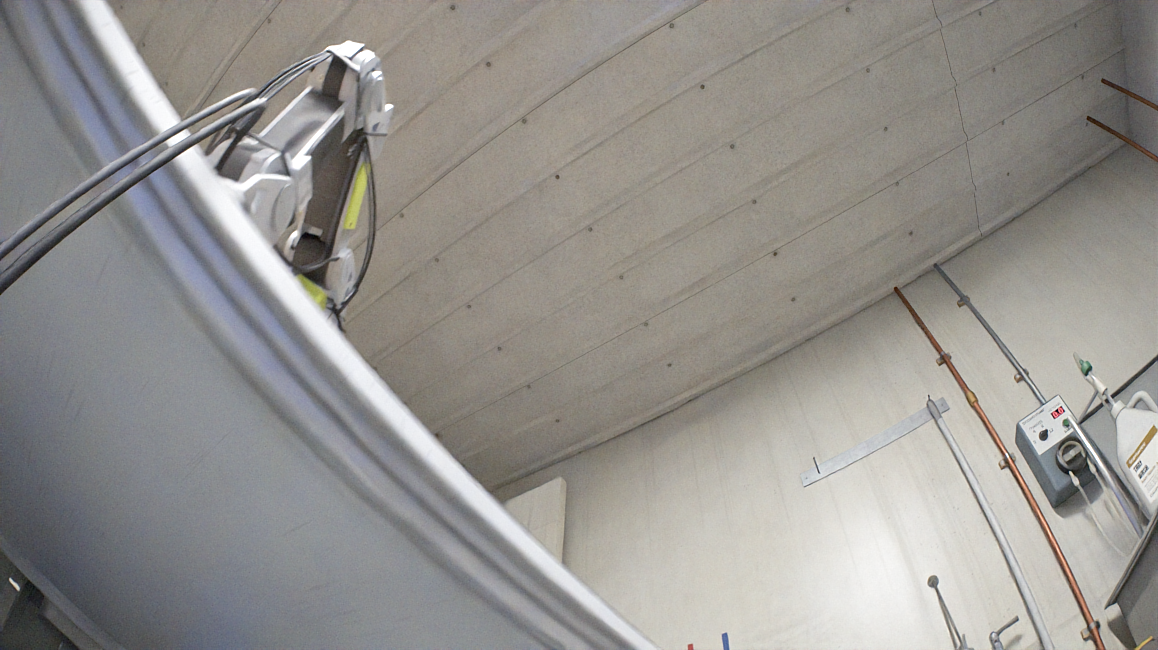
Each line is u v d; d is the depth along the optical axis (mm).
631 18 1578
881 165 1772
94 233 222
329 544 357
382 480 272
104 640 720
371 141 553
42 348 276
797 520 1658
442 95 1732
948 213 1844
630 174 1868
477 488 331
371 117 526
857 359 1959
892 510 1448
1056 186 1683
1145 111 1292
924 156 1723
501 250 2045
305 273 570
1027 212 1777
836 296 2087
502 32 1610
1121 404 736
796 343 2198
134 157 130
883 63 1569
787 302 2115
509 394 2426
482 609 328
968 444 1398
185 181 208
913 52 1528
